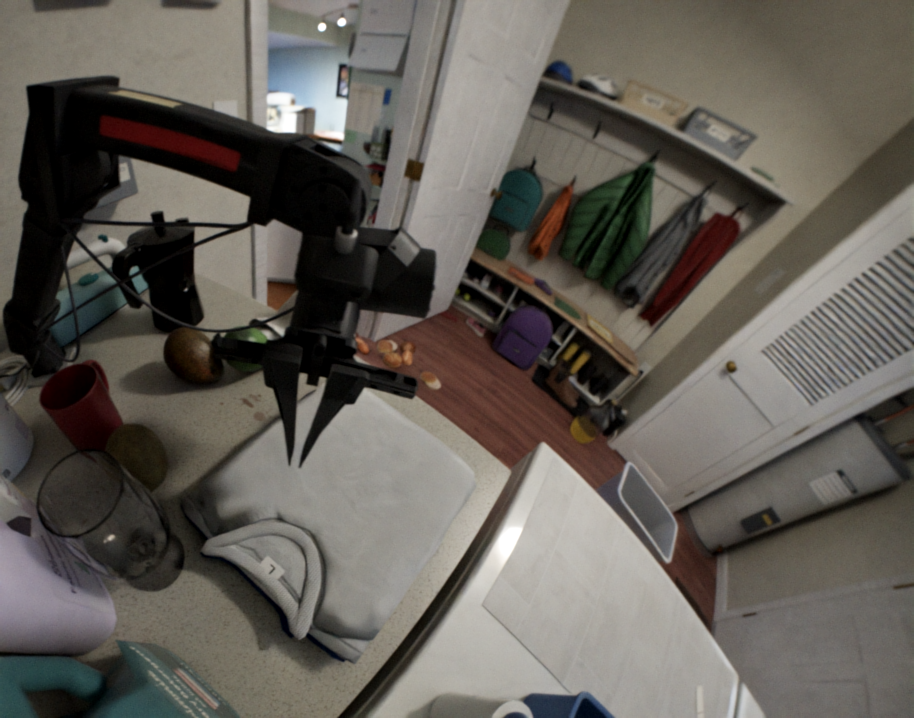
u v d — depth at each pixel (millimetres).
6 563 181
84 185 195
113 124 139
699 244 639
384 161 1007
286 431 243
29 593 191
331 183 159
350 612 303
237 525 345
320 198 168
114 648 319
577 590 327
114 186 234
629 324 1308
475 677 295
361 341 1777
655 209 737
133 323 541
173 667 253
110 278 506
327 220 182
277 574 326
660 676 262
